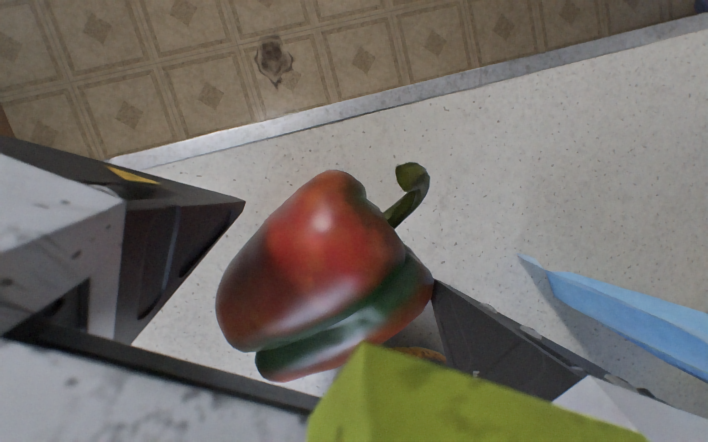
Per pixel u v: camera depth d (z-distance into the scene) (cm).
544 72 15.3
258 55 96.6
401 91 14.5
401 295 9.1
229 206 8.0
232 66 96.1
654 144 16.6
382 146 14.8
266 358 9.9
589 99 15.8
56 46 89.6
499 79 15.0
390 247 8.1
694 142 16.9
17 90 89.9
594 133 16.1
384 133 14.7
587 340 17.7
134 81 93.3
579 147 16.1
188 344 14.9
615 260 17.2
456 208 15.7
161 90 94.5
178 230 5.3
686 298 18.2
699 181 17.2
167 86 94.6
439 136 15.1
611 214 16.8
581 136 16.0
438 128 15.0
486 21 104.0
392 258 8.1
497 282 16.5
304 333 8.8
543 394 5.7
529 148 15.7
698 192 17.3
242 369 15.4
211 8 93.3
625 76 15.9
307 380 15.9
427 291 9.9
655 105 16.3
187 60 94.3
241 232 14.5
